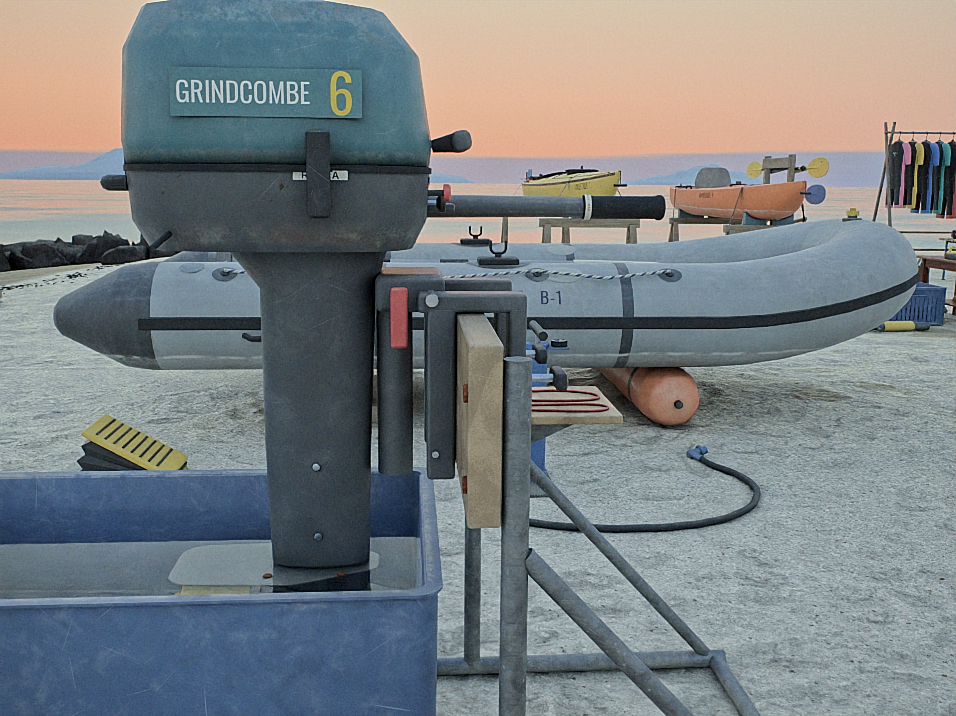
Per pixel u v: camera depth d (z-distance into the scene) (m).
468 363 1.059
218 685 1.201
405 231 1.281
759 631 2.084
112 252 12.264
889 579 2.366
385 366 1.392
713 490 3.044
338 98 1.188
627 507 2.876
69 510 1.672
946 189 11.332
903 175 11.118
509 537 1.099
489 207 1.568
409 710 1.229
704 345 3.616
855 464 3.342
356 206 1.227
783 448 3.538
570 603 1.122
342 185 1.215
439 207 1.348
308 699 1.215
